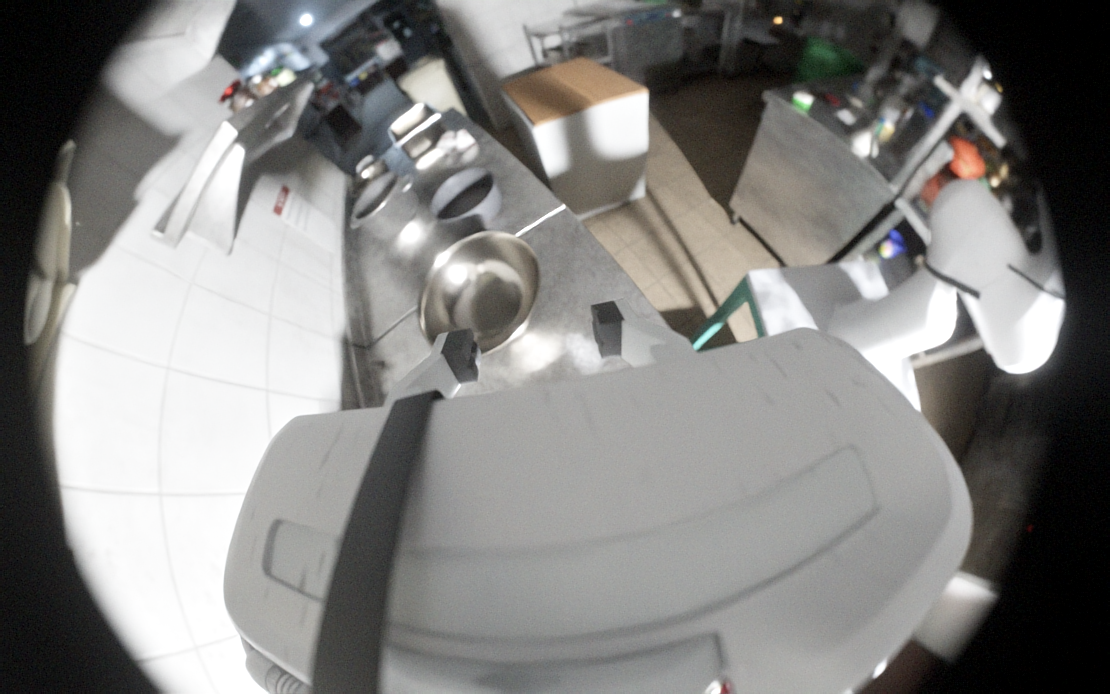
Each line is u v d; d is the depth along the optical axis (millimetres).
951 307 107
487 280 620
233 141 184
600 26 1315
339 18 3257
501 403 61
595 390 59
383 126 3663
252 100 275
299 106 604
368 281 780
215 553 122
